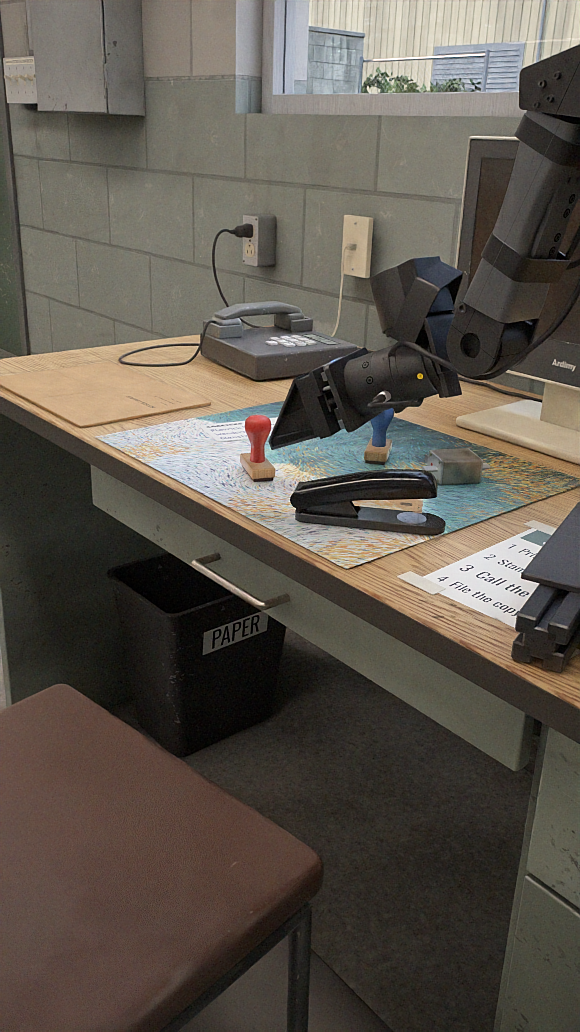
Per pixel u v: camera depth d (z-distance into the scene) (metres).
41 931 0.761
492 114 1.566
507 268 0.789
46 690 1.083
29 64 2.521
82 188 2.550
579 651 0.718
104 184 2.455
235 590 0.922
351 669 2.056
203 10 1.980
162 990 0.718
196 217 2.170
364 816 1.615
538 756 0.732
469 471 1.048
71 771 0.947
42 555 1.664
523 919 0.760
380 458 1.100
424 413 1.329
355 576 0.828
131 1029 0.695
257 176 1.966
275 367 1.462
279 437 0.992
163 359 1.584
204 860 0.839
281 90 1.985
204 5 1.974
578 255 1.140
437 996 1.286
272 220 1.946
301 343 1.515
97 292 2.619
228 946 0.766
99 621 1.796
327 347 1.512
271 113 1.990
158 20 2.110
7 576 1.631
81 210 2.582
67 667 1.781
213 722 1.757
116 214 2.443
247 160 1.980
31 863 0.829
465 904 1.440
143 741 0.998
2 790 0.918
